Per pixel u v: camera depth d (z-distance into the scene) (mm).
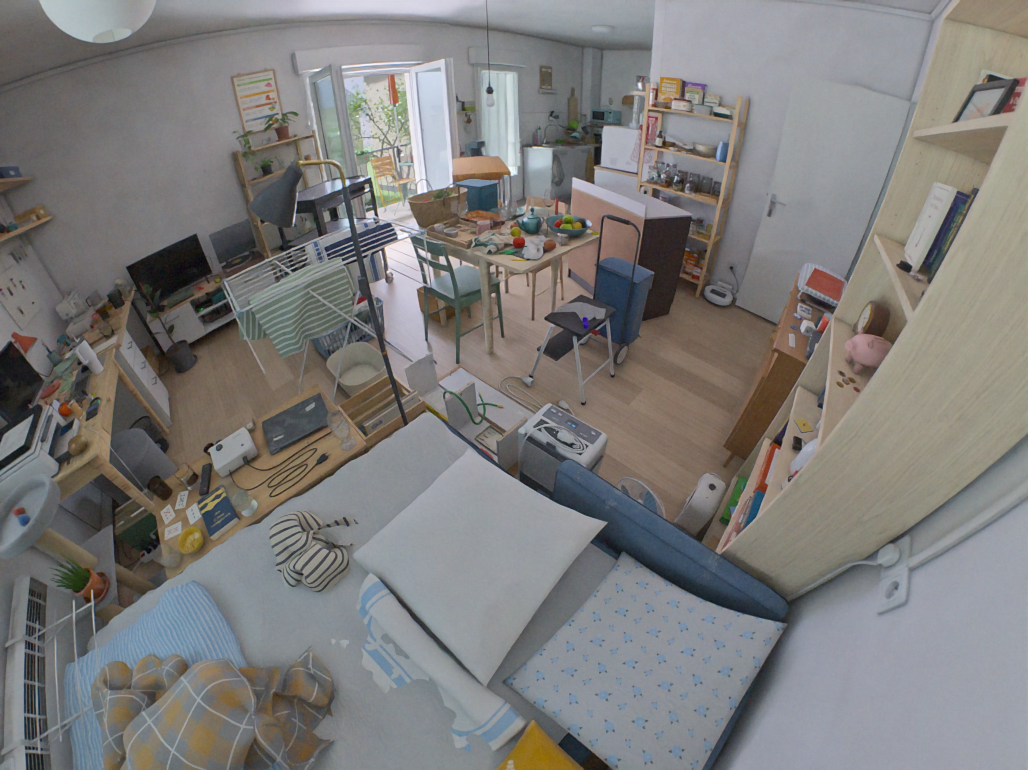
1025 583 170
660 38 2221
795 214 2183
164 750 376
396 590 881
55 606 663
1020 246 198
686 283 3286
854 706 313
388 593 867
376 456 1291
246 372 2431
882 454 452
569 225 2123
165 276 2401
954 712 165
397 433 1388
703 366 2345
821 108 1636
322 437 1411
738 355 2430
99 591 735
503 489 1058
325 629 837
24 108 1049
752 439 1478
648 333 2645
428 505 1031
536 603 833
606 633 758
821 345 1027
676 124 2616
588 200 2642
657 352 2470
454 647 739
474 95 3983
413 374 2038
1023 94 134
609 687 629
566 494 1140
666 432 1930
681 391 2169
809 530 634
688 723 520
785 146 1970
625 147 3134
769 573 776
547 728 654
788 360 1193
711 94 2180
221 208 2637
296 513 1034
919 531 418
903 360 377
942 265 291
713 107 2234
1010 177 180
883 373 411
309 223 3319
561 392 2200
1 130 990
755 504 1021
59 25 433
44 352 1362
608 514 1023
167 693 506
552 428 1360
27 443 721
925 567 356
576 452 1268
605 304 2065
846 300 894
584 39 4088
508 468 1792
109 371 1336
